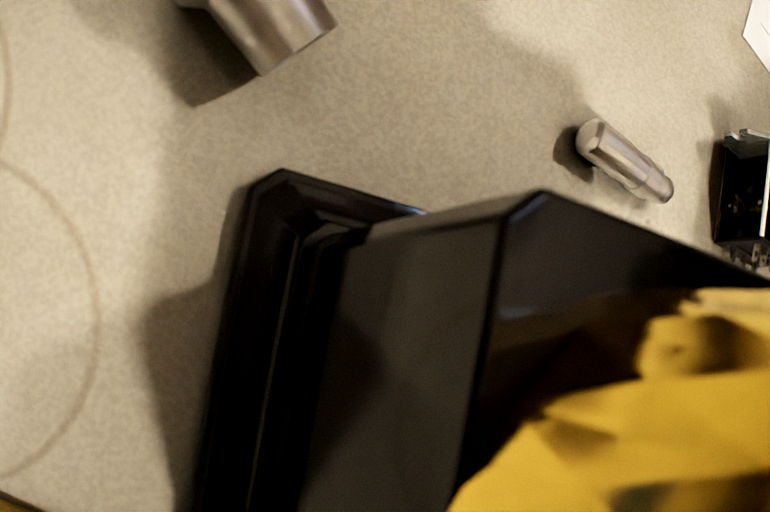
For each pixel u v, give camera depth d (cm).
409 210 16.2
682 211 21.3
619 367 7.4
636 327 8.0
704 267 9.9
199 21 14.5
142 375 13.8
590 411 7.1
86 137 13.4
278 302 14.1
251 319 14.2
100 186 13.5
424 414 8.7
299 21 13.0
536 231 8.4
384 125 16.5
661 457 6.0
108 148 13.6
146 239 14.0
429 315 9.2
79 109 13.3
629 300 9.1
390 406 9.6
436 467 8.2
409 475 8.7
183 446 14.2
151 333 14.0
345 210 15.2
